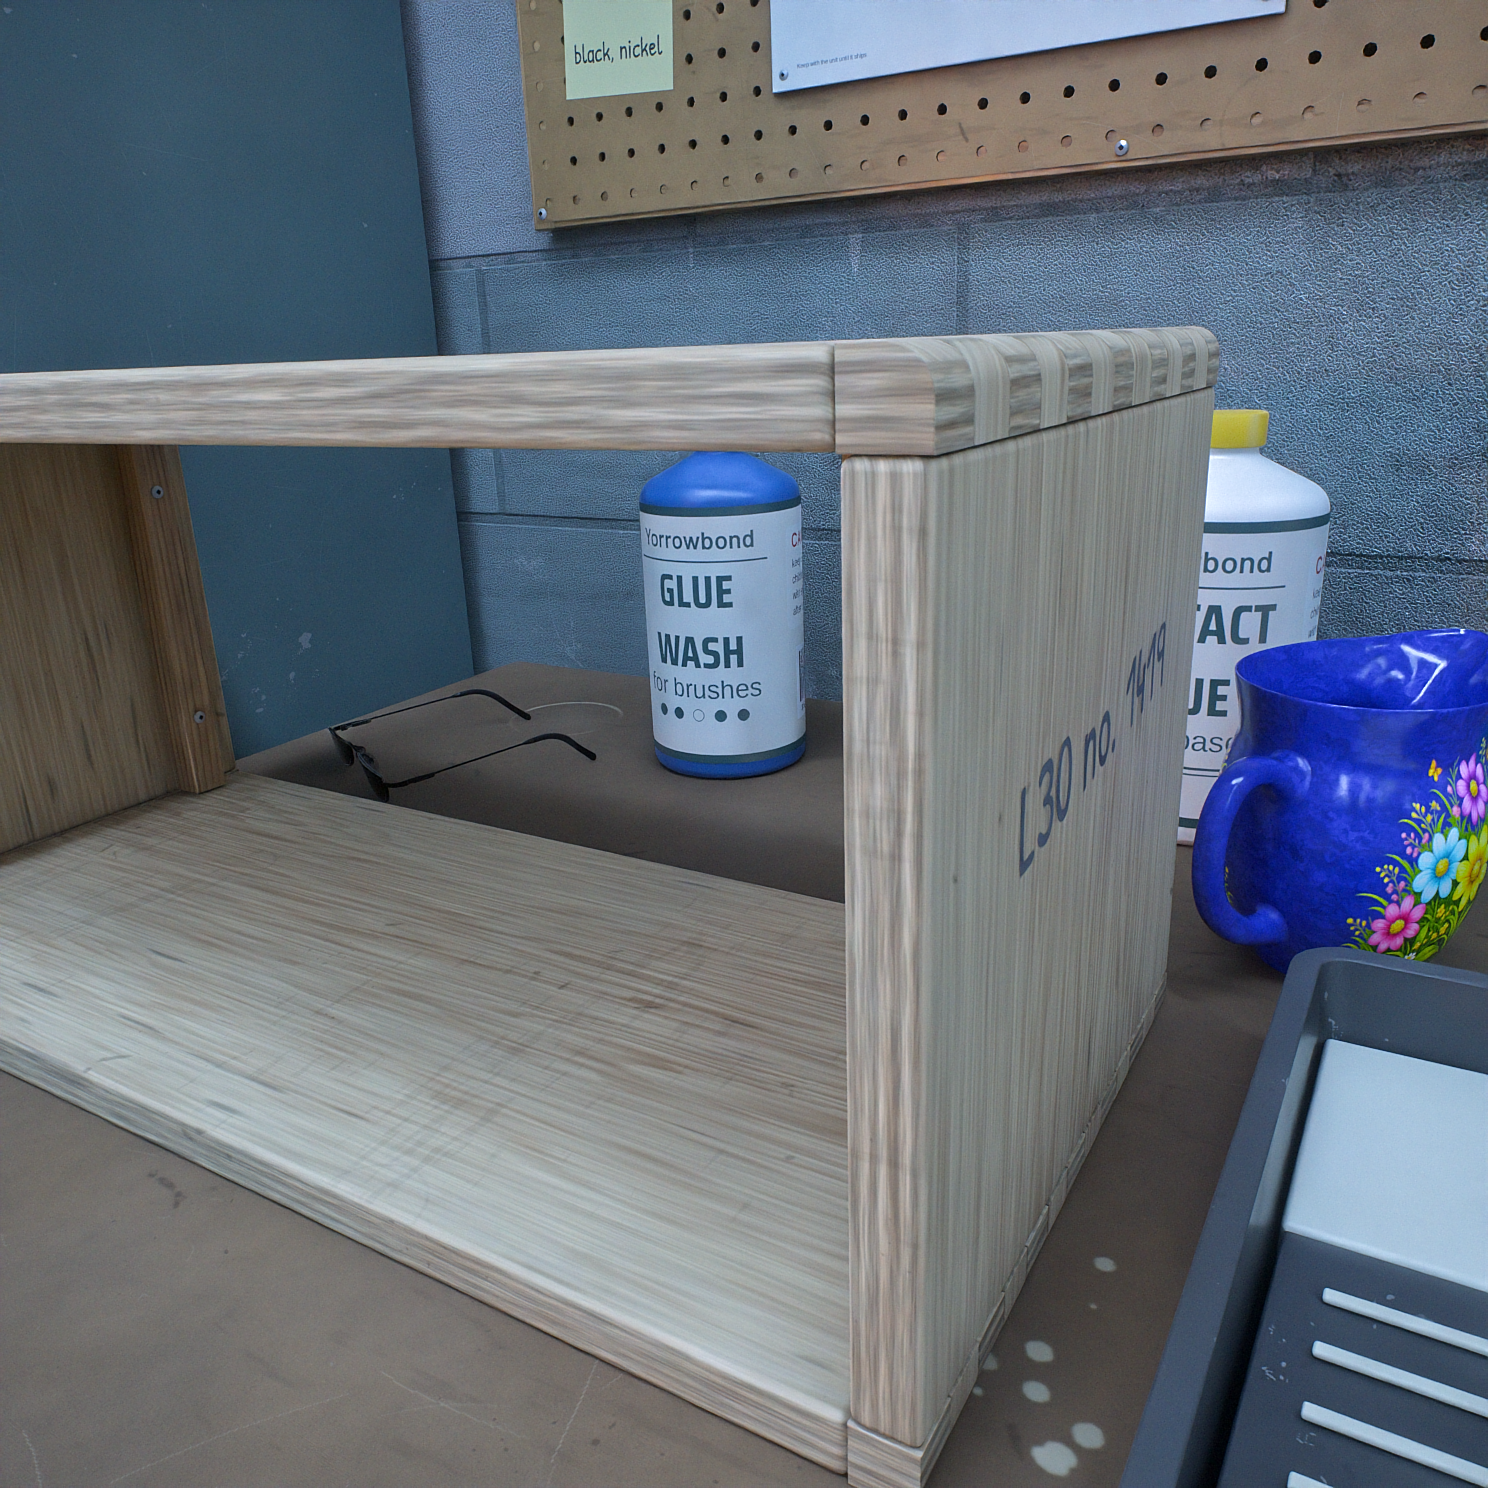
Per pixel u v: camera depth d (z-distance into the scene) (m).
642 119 0.821
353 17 0.864
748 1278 0.315
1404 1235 0.315
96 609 0.637
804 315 0.827
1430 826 0.429
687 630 0.700
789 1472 0.281
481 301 0.965
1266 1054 0.347
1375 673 0.500
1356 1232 0.317
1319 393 0.681
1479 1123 0.358
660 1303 0.308
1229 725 0.580
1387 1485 0.239
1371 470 0.679
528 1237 0.333
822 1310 0.304
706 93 0.792
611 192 0.850
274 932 0.517
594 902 0.533
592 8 0.816
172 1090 0.407
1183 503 0.367
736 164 0.796
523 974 0.474
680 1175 0.355
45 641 0.617
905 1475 0.267
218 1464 0.289
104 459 0.630
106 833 0.635
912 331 0.791
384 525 0.951
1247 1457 0.245
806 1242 0.327
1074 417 0.258
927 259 0.772
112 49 0.722
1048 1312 0.324
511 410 0.237
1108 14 0.654
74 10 0.700
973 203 0.748
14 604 0.601
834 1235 0.329
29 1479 0.287
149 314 0.763
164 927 0.526
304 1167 0.366
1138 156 0.672
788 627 0.713
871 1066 0.238
